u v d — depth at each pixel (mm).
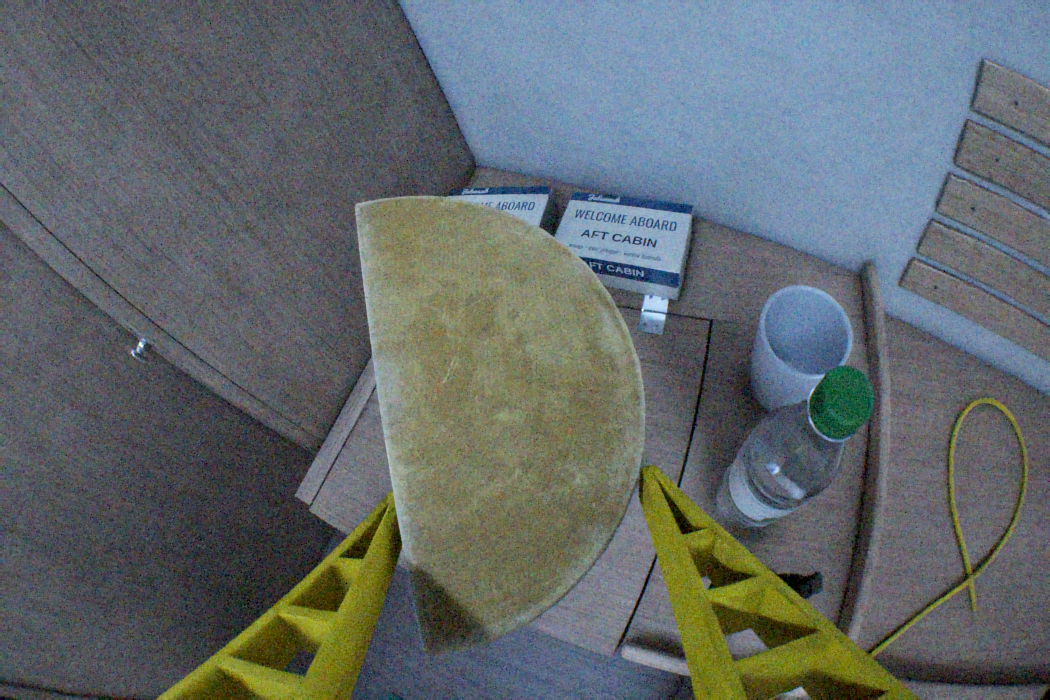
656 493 81
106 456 673
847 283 316
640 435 92
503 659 806
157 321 334
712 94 330
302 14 398
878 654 135
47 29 211
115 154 283
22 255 527
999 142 103
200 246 359
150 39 282
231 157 370
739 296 380
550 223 538
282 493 1049
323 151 457
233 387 406
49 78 224
